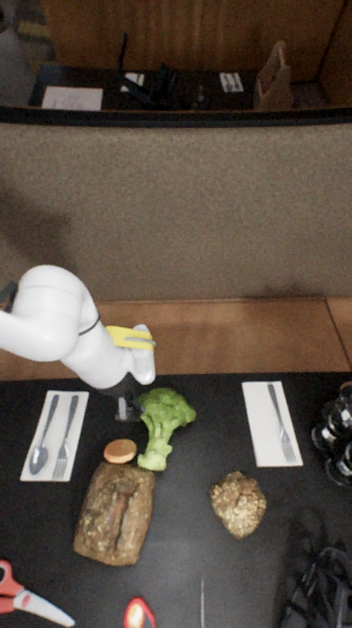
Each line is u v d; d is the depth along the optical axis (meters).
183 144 0.940
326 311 1.483
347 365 1.335
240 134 0.937
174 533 0.758
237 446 0.861
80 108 1.854
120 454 0.795
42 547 0.747
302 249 1.262
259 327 1.430
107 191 1.039
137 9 2.372
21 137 0.920
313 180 1.036
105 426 0.884
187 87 2.028
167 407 0.783
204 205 1.087
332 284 1.442
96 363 0.453
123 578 0.720
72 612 0.700
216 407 0.917
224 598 0.708
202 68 2.610
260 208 1.105
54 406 0.905
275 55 1.782
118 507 0.714
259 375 0.974
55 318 0.356
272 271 1.357
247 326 1.431
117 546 0.687
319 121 0.961
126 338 0.494
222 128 0.948
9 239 1.174
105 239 1.185
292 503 0.795
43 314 0.352
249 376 0.971
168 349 1.364
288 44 2.544
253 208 1.103
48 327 0.349
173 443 0.862
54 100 1.890
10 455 0.844
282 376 0.974
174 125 0.949
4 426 0.883
